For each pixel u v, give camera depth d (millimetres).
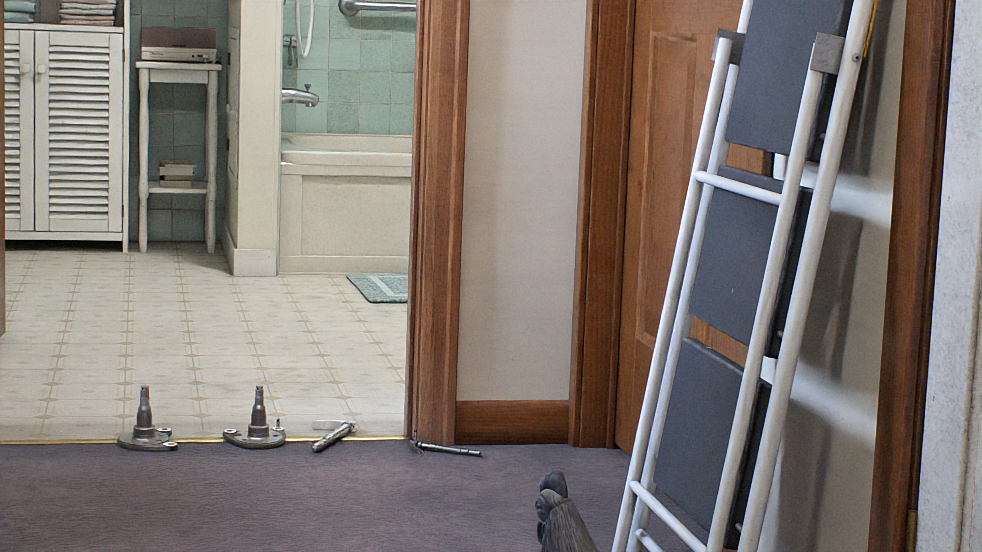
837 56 1911
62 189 5633
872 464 1994
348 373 3915
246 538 2669
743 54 2209
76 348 4082
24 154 5583
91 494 2877
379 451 3231
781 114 2047
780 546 2278
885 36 1968
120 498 2860
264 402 3594
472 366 3294
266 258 5282
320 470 3081
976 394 1764
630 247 3215
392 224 5409
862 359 2024
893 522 1901
